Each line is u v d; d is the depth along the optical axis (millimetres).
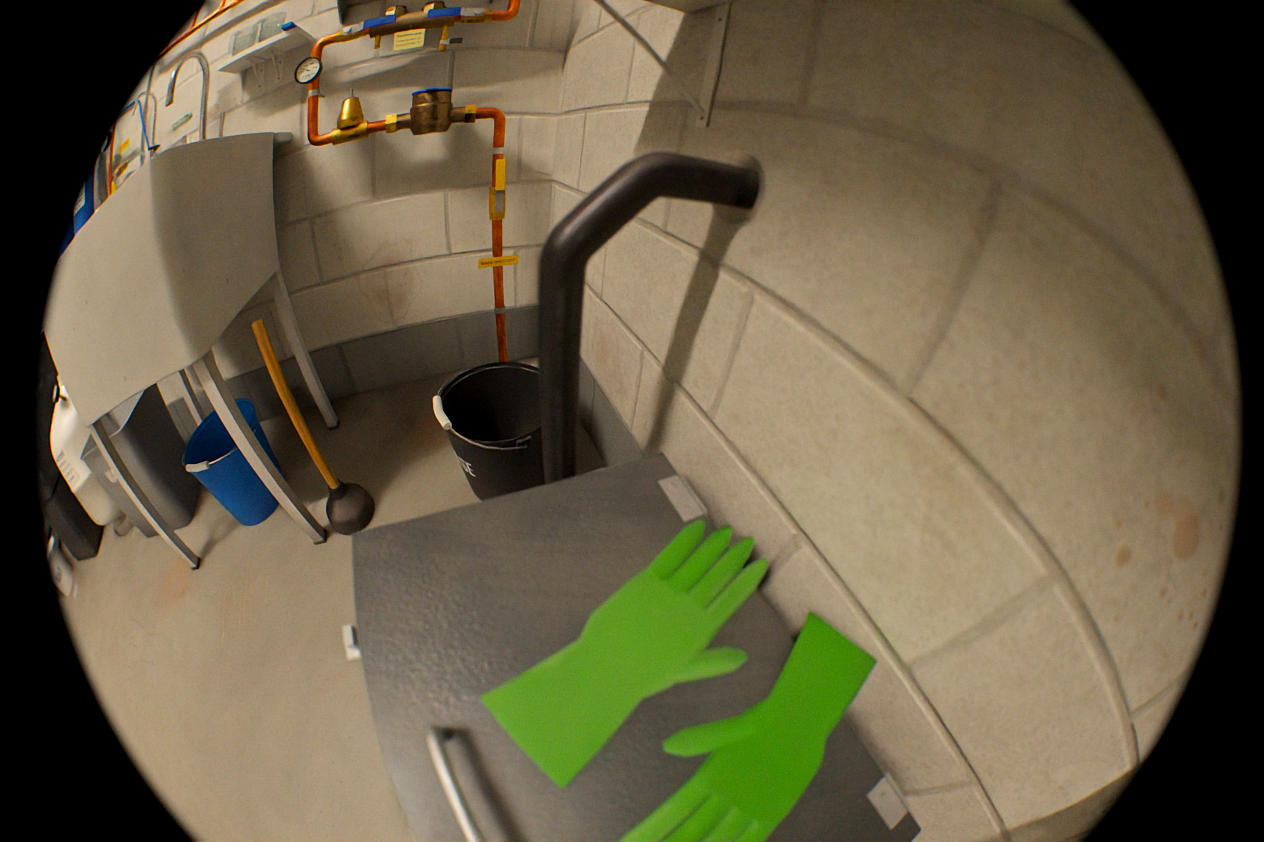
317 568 590
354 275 787
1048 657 123
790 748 233
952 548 223
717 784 208
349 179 612
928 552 246
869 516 303
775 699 270
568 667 277
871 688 304
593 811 189
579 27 537
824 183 259
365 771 331
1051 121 63
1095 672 72
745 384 430
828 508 349
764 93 268
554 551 370
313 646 467
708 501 557
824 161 249
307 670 426
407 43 385
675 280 506
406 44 386
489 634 293
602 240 314
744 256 377
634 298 627
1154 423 57
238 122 286
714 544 393
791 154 276
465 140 708
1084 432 115
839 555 342
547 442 464
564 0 508
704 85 325
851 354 291
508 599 322
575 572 356
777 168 297
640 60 412
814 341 325
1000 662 167
